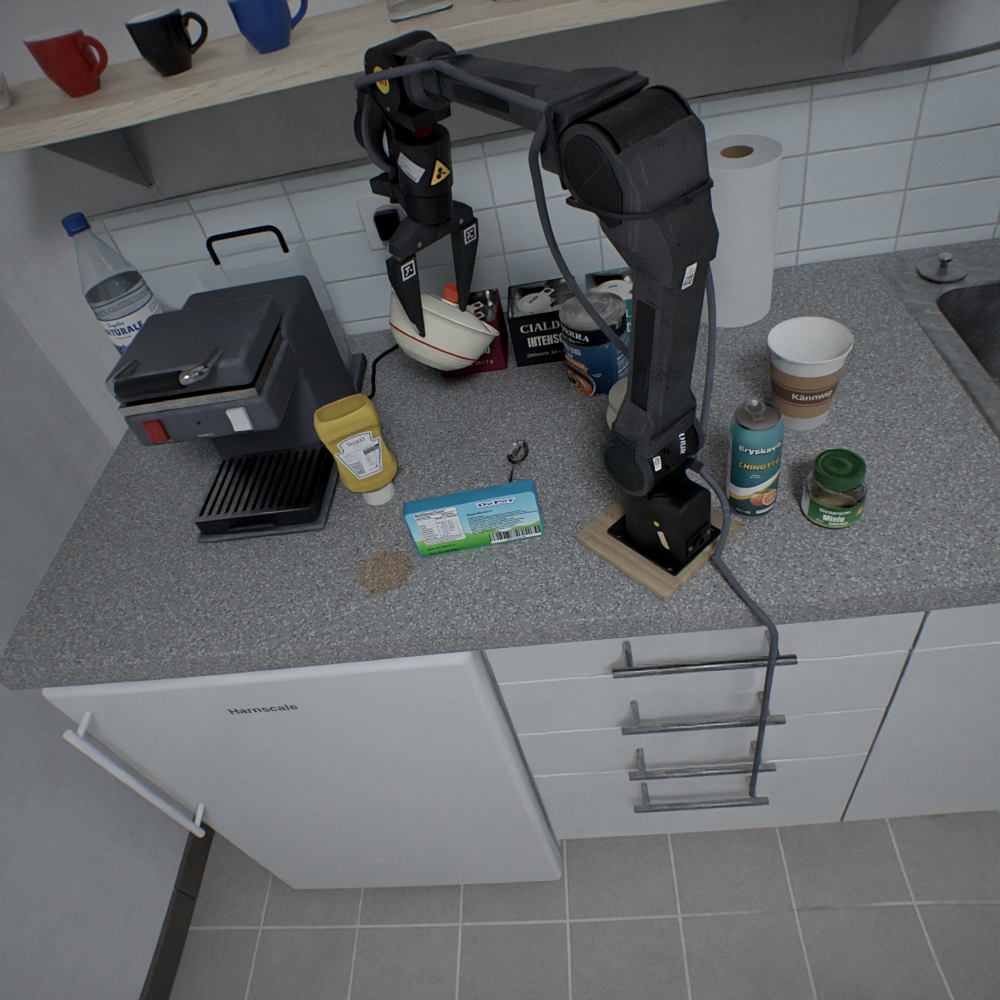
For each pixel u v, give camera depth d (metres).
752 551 0.751
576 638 0.753
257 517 0.872
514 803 1.074
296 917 1.422
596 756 1.047
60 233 1.097
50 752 1.165
